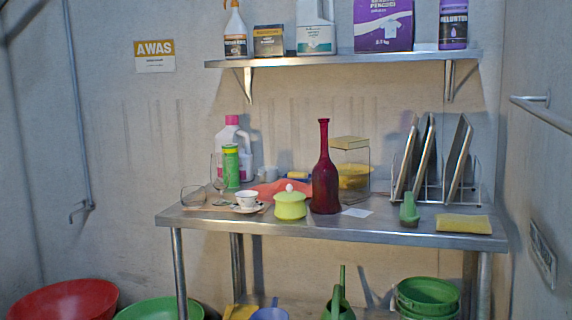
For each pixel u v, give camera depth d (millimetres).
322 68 1937
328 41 1753
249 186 1933
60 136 2413
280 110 2029
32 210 2575
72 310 2477
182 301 1693
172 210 1658
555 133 1006
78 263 2555
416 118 1719
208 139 2162
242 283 2269
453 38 1627
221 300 2326
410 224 1400
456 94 1809
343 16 1869
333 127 1975
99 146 2353
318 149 2015
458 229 1333
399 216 1409
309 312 2035
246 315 2009
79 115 2329
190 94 2142
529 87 1269
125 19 2162
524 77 1336
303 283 2170
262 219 1527
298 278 2173
